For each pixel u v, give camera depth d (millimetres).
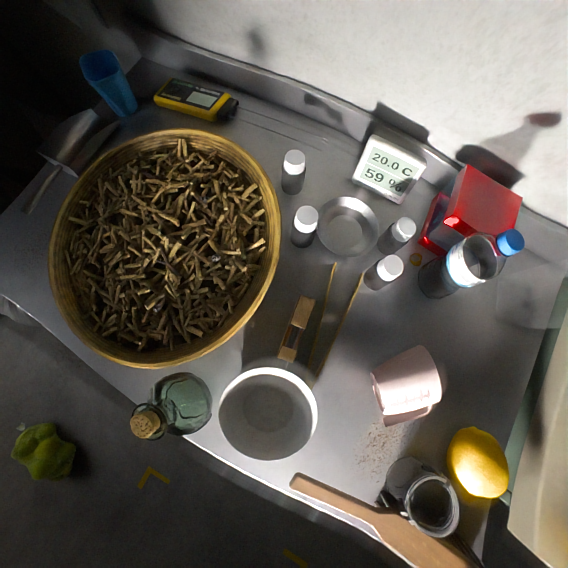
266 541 1098
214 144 481
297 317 384
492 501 1096
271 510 1128
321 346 440
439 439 410
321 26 347
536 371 459
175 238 466
